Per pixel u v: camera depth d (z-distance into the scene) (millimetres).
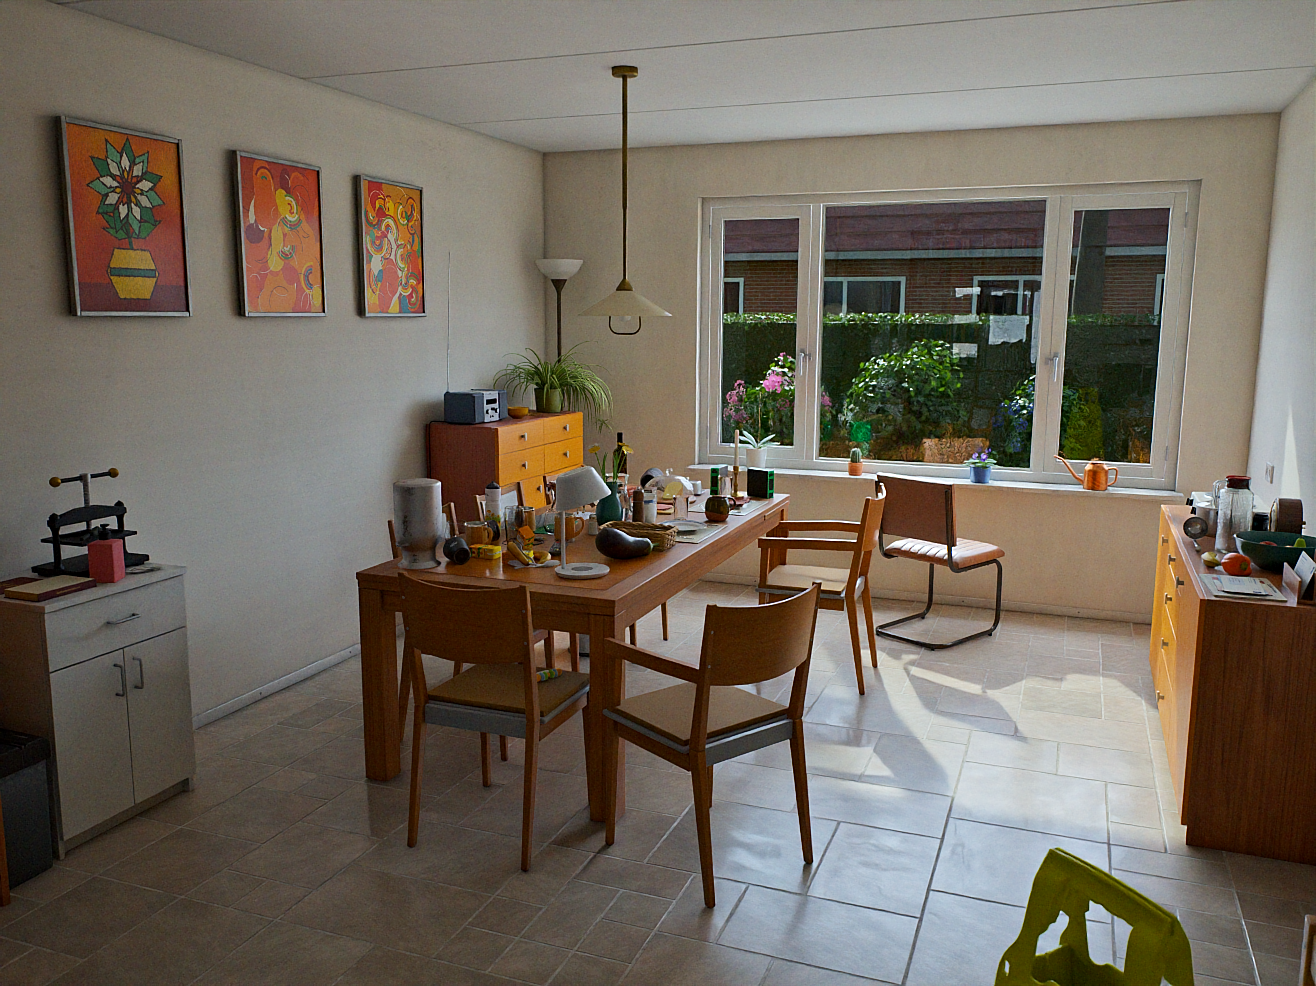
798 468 6568
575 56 4249
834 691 4819
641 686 4869
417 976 2735
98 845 3400
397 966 2777
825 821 3581
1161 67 4397
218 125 4270
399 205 5357
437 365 5825
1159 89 4822
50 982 2709
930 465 6309
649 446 6822
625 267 4571
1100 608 5995
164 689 3619
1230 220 5496
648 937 2911
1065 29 3820
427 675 5003
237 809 3648
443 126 5737
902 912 3040
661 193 6550
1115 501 5886
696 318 6587
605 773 3524
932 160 5965
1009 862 3322
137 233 3898
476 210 6097
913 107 5255
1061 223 5843
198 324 4236
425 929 2944
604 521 4439
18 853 3148
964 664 5202
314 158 4805
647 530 4245
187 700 3717
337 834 3476
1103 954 2847
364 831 3497
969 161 5898
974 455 6070
